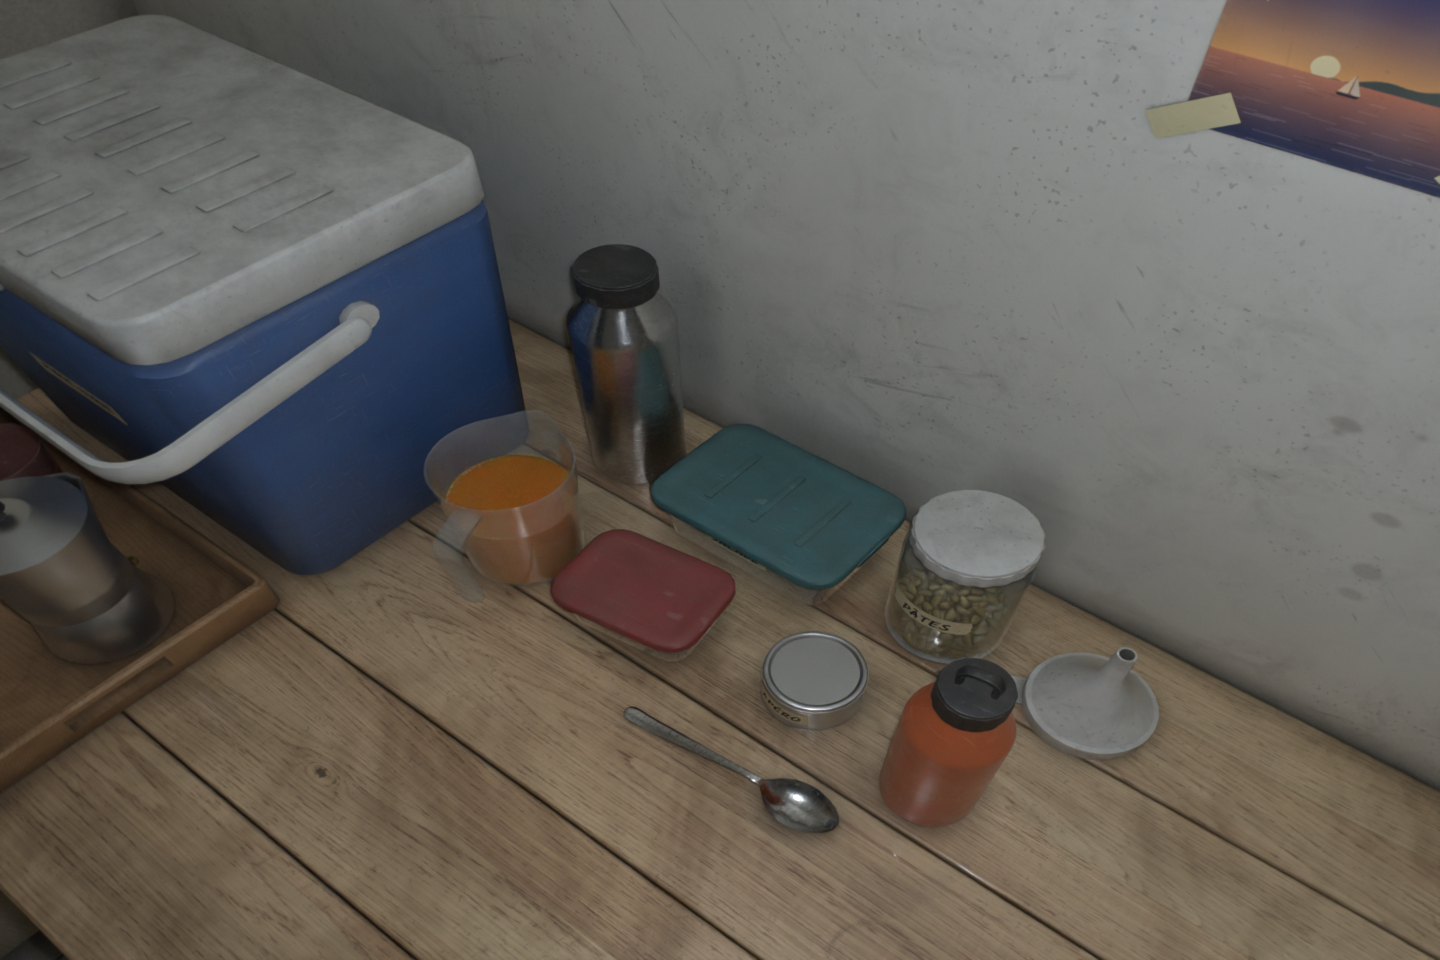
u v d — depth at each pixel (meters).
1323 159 0.541
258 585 0.900
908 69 0.650
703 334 0.994
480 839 0.799
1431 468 0.636
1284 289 0.608
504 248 1.099
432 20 0.895
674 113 0.801
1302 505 0.715
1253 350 0.650
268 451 0.804
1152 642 0.926
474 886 0.776
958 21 0.607
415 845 0.795
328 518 0.908
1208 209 0.600
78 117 0.811
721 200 0.841
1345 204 0.552
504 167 0.990
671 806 0.818
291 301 0.731
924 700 0.707
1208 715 0.878
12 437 1.058
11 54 1.139
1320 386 0.640
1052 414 0.793
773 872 0.786
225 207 0.735
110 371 0.732
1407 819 0.821
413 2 0.892
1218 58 0.536
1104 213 0.642
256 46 1.101
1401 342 0.589
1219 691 0.894
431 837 0.800
